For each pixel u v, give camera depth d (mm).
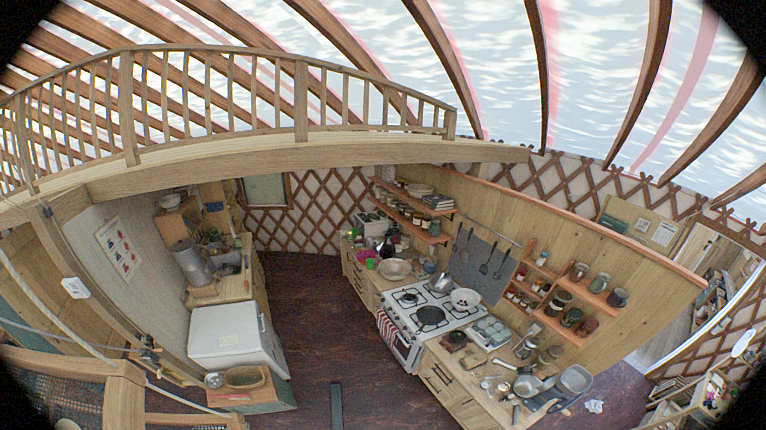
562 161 1854
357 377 1731
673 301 475
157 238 1337
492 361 1145
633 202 1460
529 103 1156
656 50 228
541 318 1009
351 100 1722
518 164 2143
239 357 1212
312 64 907
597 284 775
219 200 2367
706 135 382
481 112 1562
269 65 1097
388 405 1437
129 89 561
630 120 692
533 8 344
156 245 1299
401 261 2097
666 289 519
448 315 1593
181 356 1029
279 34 771
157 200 1378
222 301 1590
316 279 3139
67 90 438
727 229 613
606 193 1649
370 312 2597
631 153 1124
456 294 1691
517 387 926
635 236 1362
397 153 1262
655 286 572
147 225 1219
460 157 1449
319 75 1286
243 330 1364
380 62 1079
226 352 1149
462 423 1091
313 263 3499
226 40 743
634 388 992
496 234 1467
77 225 523
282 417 1207
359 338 2210
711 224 765
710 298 1262
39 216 287
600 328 806
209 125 863
